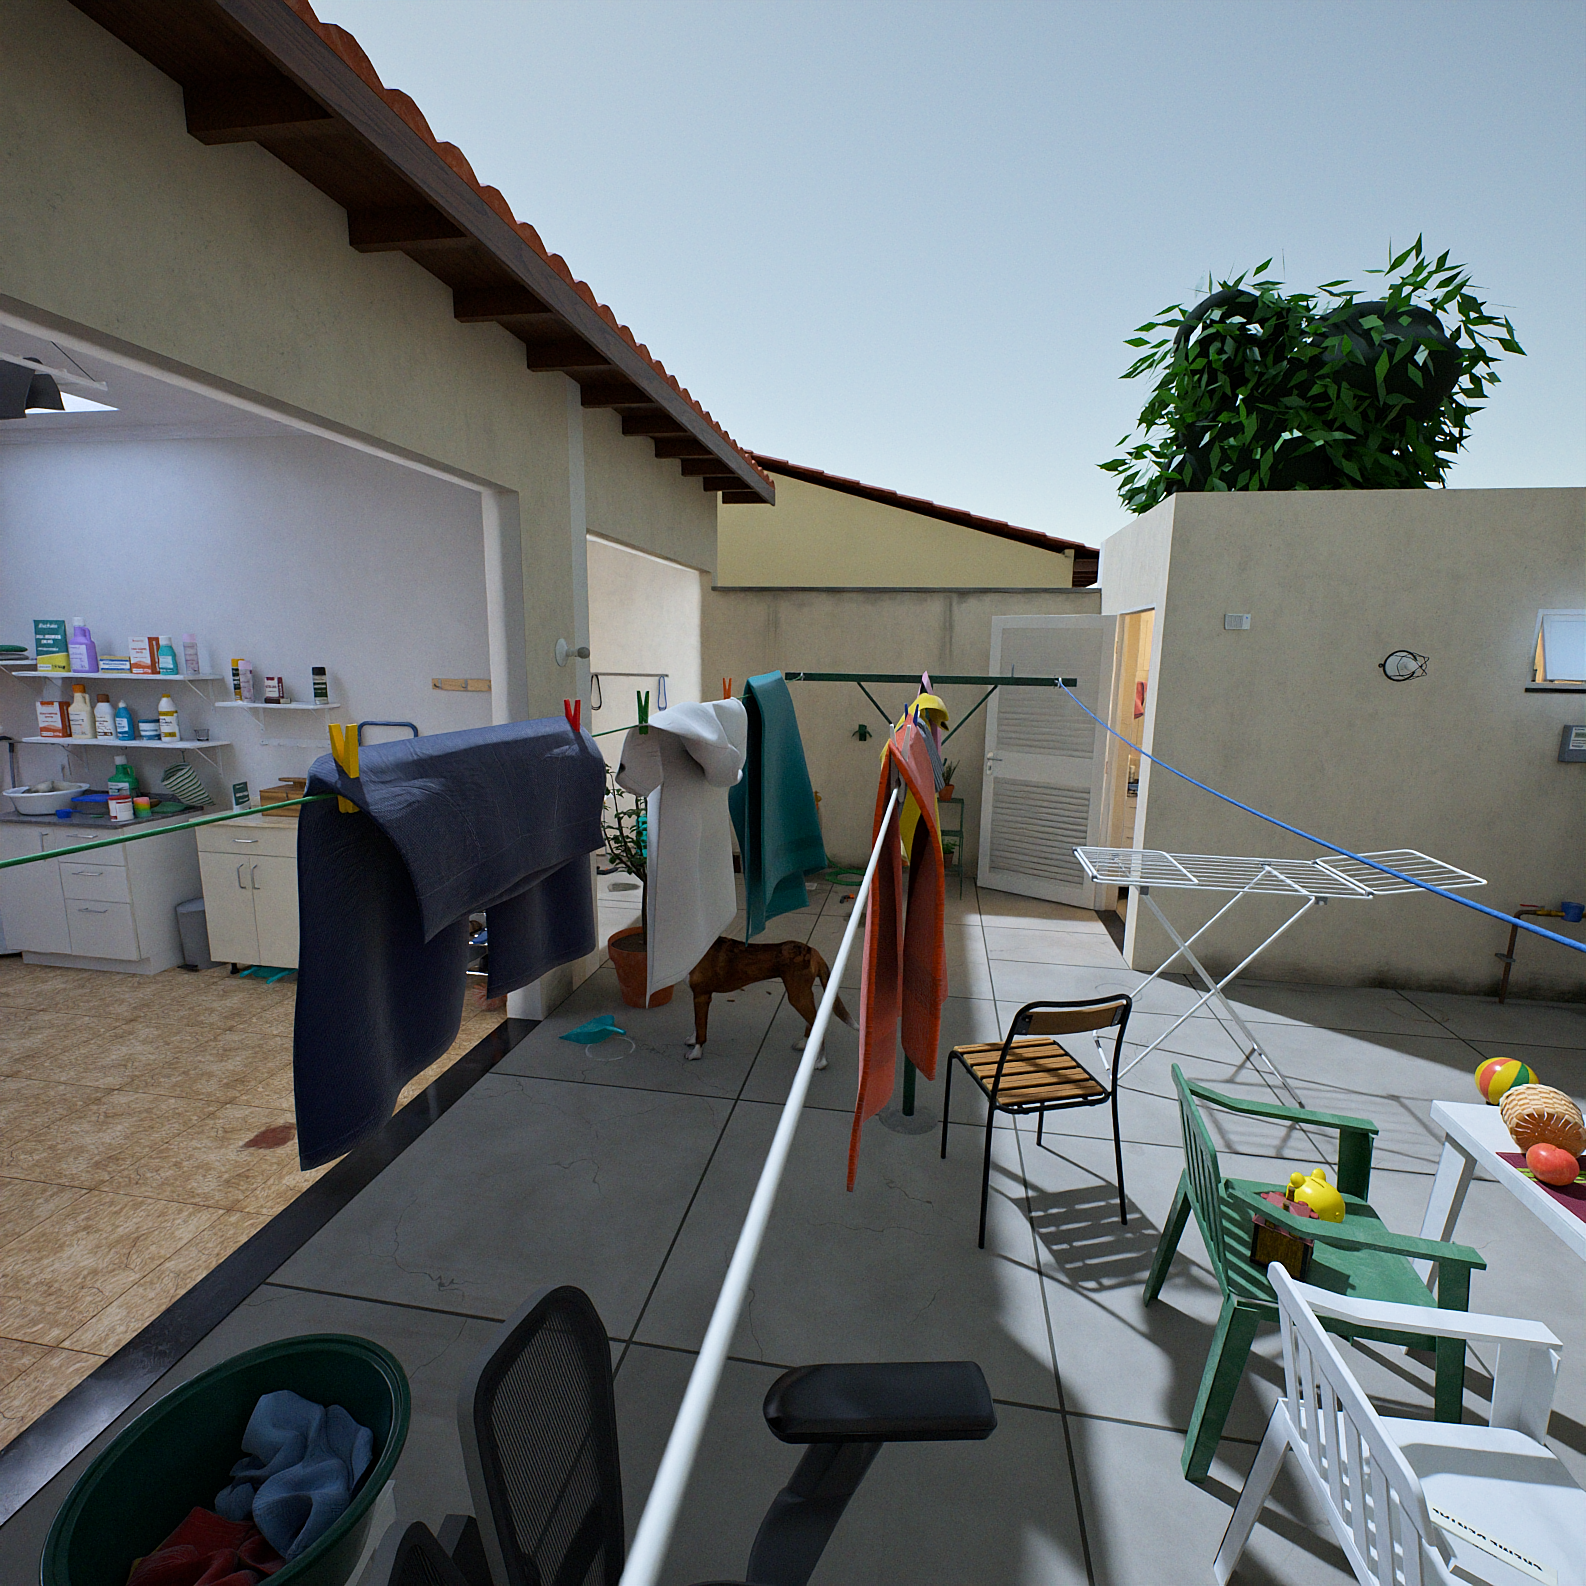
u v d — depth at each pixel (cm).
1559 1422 194.9
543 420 370.1
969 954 490.9
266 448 422.0
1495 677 414.3
